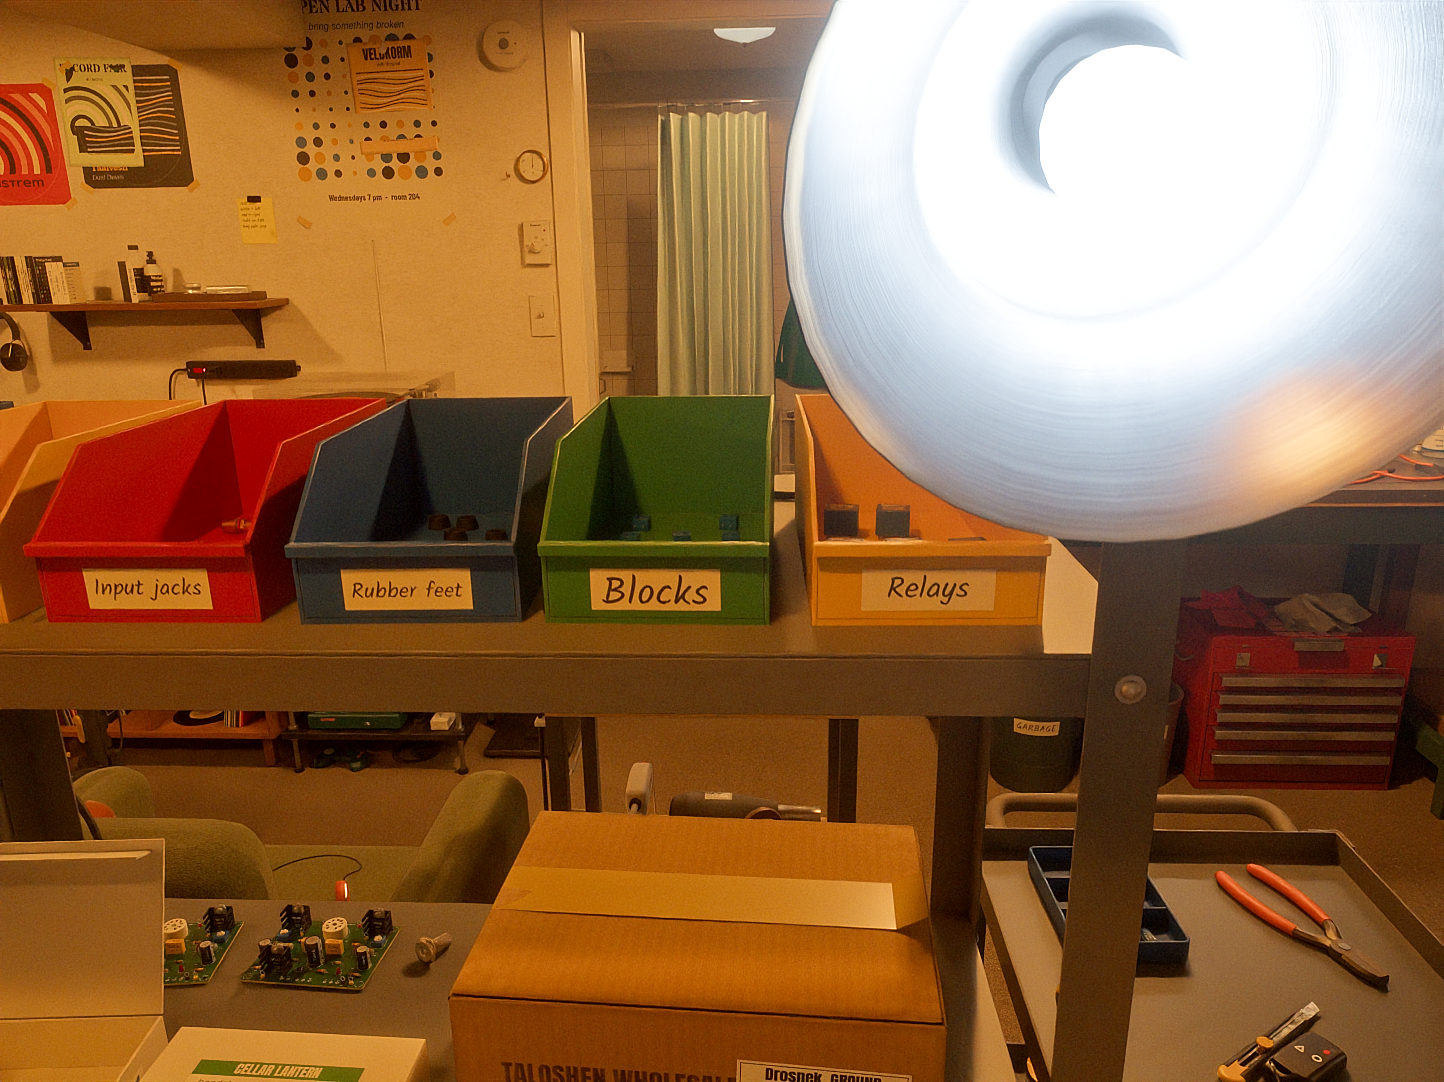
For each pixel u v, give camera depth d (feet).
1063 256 1.193
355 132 9.208
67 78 9.195
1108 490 1.094
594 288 9.964
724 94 15.399
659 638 1.516
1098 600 1.407
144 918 2.346
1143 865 1.521
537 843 2.451
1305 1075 2.693
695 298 13.822
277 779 9.415
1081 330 1.176
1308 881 3.568
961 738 2.719
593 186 15.847
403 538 2.010
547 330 9.617
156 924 2.345
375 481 1.913
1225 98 1.108
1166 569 1.390
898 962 2.034
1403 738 9.079
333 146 9.252
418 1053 2.205
